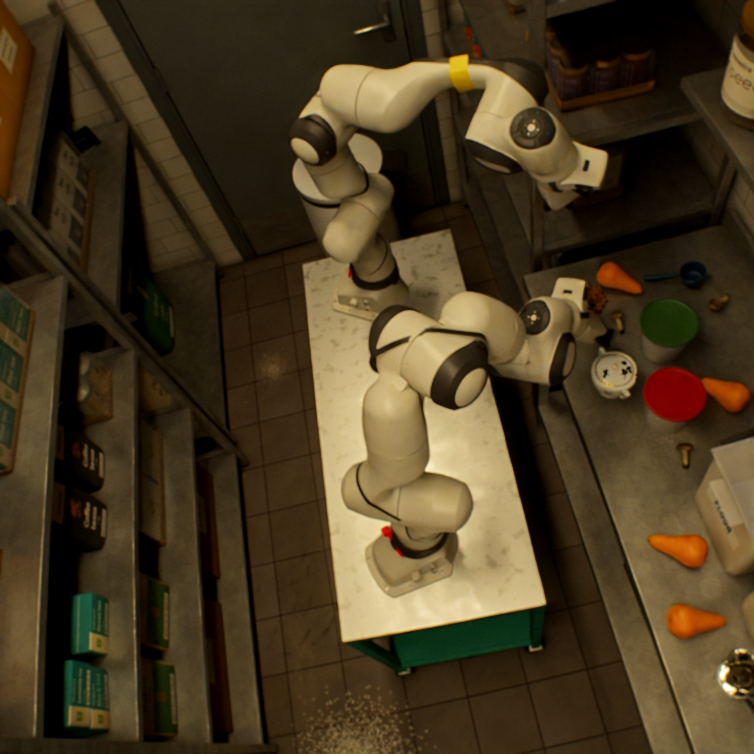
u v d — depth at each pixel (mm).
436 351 1027
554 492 2443
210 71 2390
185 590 1942
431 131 2814
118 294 2004
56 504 1500
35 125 1753
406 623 1492
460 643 2049
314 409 2803
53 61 1919
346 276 1891
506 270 2763
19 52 1851
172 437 2206
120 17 2150
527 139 1029
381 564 1501
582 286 1404
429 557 1461
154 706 1668
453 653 2039
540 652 2192
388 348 1072
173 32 2235
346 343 1886
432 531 1254
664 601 1377
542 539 2370
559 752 2037
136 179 2739
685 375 1494
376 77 1187
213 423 2596
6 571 1253
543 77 1091
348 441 1738
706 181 1828
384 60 2488
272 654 2352
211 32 2264
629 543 1448
